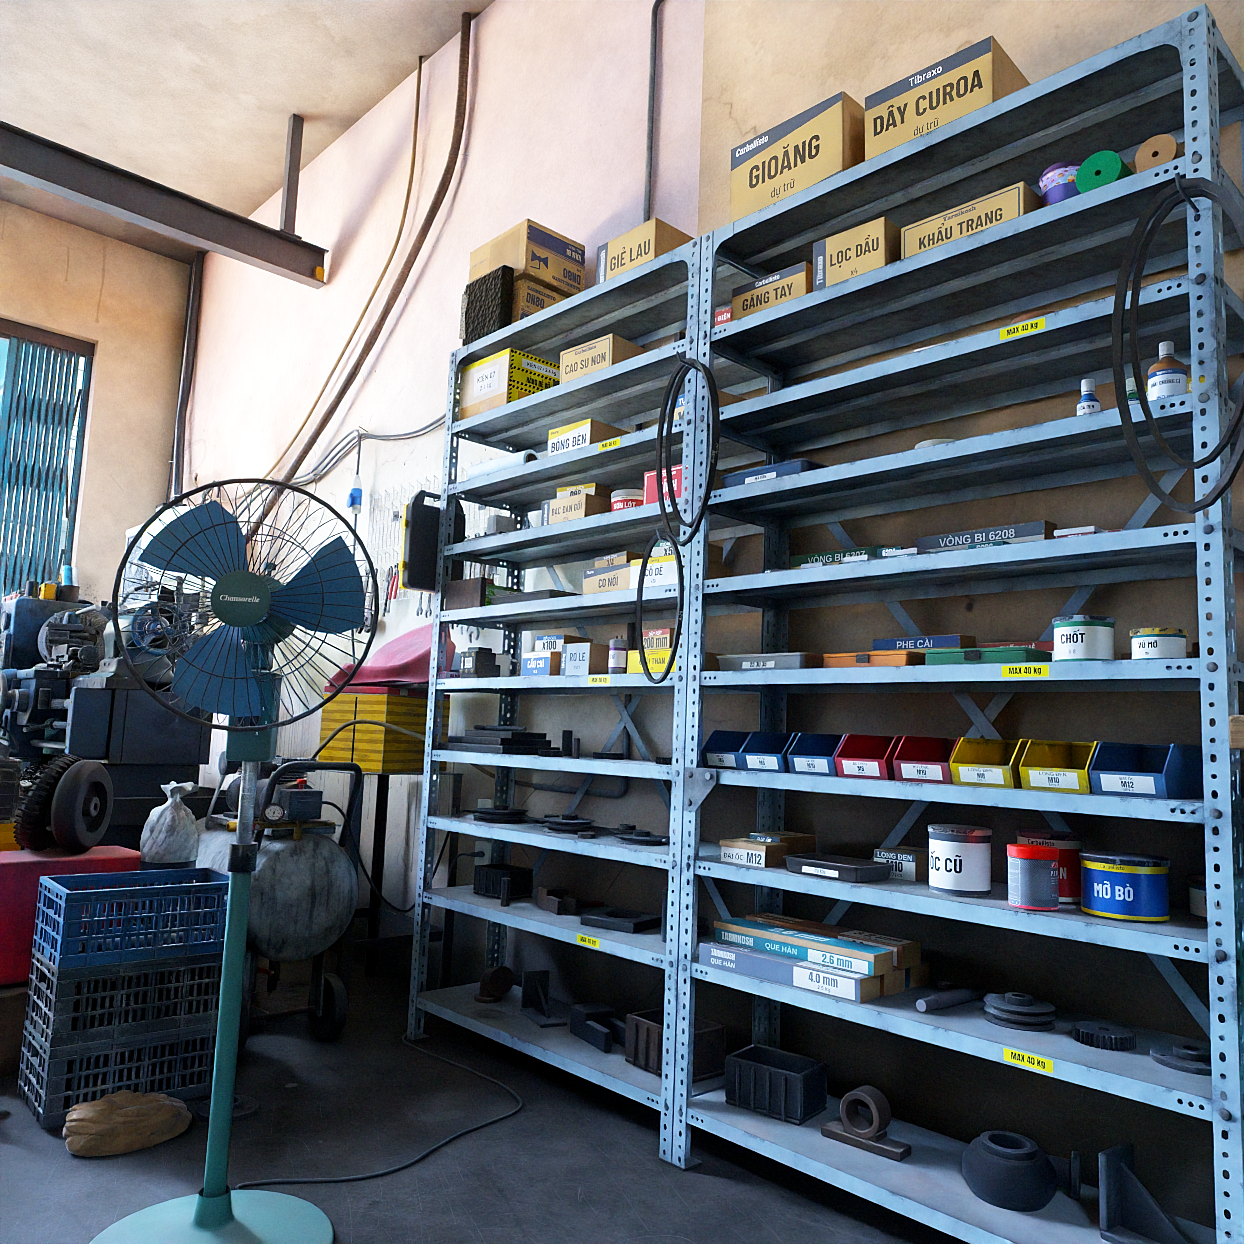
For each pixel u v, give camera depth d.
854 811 2.109
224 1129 1.558
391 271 3.929
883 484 1.923
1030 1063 1.468
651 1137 2.083
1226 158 1.709
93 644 3.614
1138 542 1.437
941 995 1.690
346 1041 2.635
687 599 2.085
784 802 2.209
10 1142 1.932
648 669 2.051
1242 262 1.673
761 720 2.219
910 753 1.756
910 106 1.851
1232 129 1.707
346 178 4.334
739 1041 2.265
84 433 5.373
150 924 2.365
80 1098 2.030
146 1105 1.965
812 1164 1.721
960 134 1.779
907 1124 1.898
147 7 3.674
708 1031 2.111
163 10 3.686
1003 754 1.767
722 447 2.360
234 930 1.589
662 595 2.146
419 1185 1.821
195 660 1.551
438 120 3.781
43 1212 1.666
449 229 3.630
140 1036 2.108
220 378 5.212
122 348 5.461
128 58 3.963
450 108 3.723
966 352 1.674
